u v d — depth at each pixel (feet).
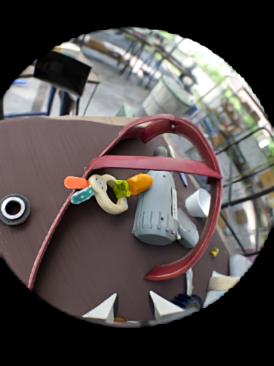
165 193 0.735
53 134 0.776
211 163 0.608
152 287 0.698
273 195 6.621
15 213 0.516
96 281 0.573
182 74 2.732
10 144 0.611
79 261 0.576
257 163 13.608
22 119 0.699
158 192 0.736
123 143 1.082
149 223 0.622
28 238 0.506
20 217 0.490
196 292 0.838
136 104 7.452
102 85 6.469
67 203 0.538
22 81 3.630
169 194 0.742
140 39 6.062
